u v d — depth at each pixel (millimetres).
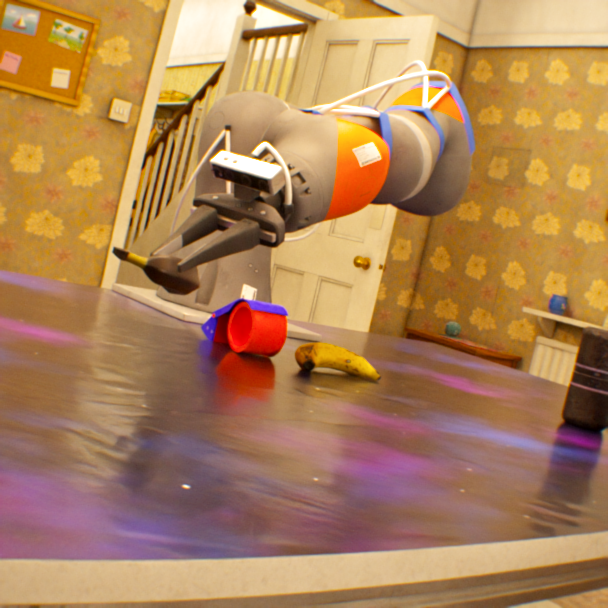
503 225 4400
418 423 1067
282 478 675
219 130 1655
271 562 498
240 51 5100
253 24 5112
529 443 1099
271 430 839
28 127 3437
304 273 3977
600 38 4002
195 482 609
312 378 1239
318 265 3910
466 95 4724
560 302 3931
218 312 1371
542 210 4210
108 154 3669
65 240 3633
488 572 626
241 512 567
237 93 1694
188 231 987
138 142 3724
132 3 3584
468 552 606
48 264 3608
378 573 554
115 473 583
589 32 4089
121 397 823
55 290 1556
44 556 414
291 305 4027
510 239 4351
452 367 1860
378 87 1191
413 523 630
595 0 4074
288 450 773
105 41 3552
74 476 553
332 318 3821
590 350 1347
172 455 665
